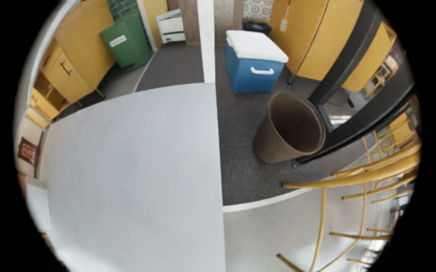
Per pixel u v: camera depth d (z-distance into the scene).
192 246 0.160
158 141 0.265
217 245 0.163
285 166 0.452
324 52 0.369
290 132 0.445
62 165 0.197
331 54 0.362
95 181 0.203
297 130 0.402
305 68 0.507
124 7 0.390
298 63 0.493
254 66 0.466
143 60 0.801
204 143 0.263
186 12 0.615
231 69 0.573
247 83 0.566
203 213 0.197
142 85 0.694
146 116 0.298
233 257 0.281
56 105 0.402
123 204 0.189
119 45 0.549
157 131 0.277
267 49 0.427
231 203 0.394
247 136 0.518
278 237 0.310
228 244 0.314
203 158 0.248
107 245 0.115
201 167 0.240
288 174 0.435
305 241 0.272
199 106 0.309
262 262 0.255
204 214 0.196
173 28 0.801
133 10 0.466
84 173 0.207
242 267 0.251
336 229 0.251
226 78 0.692
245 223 0.355
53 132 0.279
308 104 0.317
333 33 0.239
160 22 0.730
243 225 0.351
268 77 0.526
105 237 0.128
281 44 0.587
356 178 0.105
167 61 0.820
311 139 0.315
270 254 0.272
